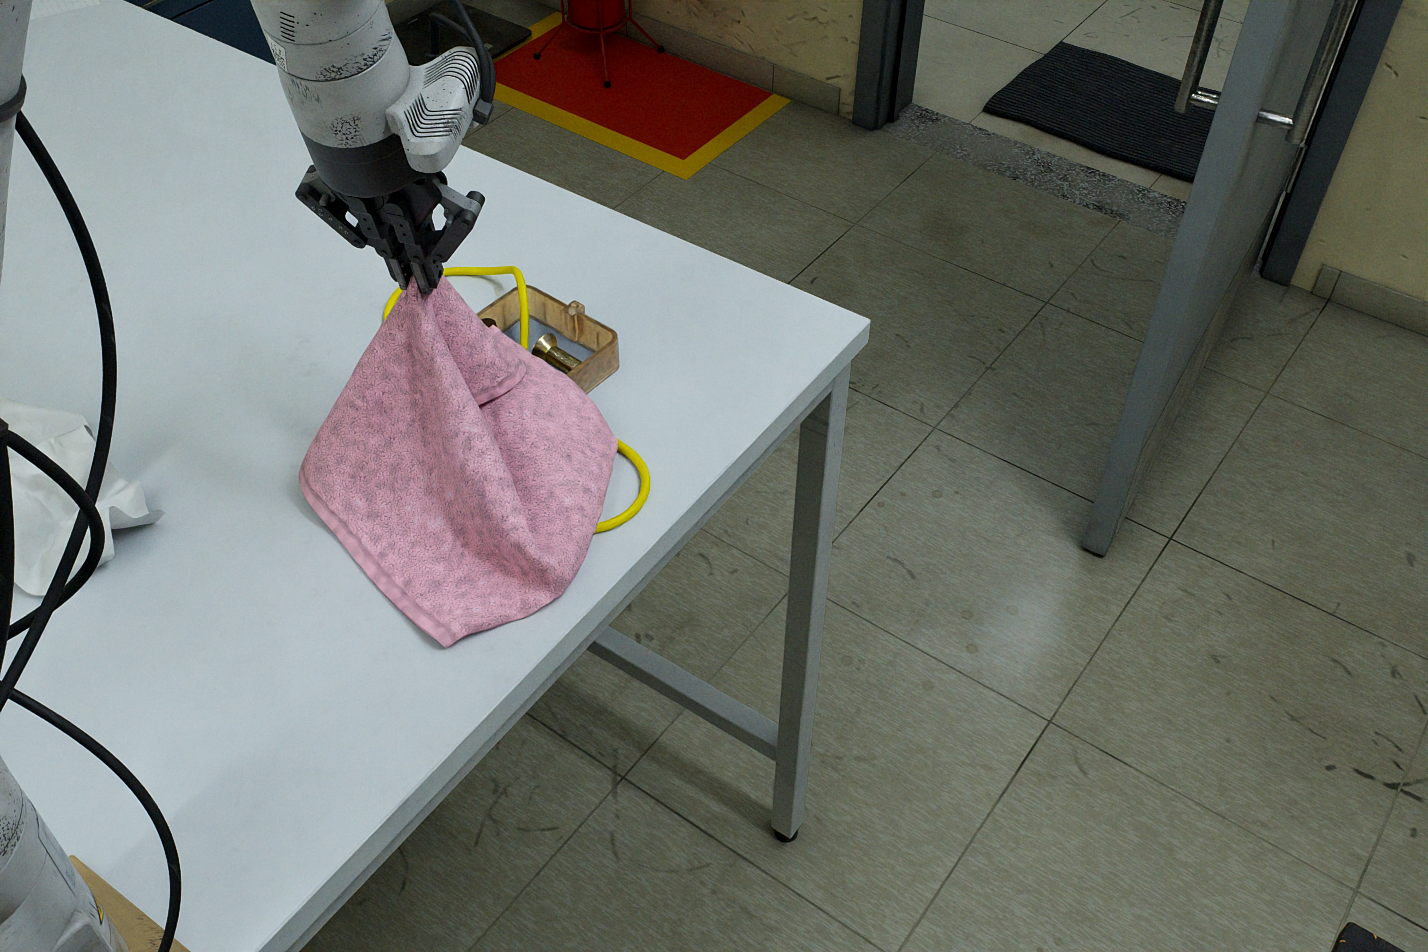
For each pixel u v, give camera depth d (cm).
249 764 89.1
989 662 207.1
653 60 334.9
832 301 268.8
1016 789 191.6
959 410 246.8
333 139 79.8
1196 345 221.4
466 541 100.5
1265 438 242.2
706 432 111.5
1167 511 229.5
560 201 134.6
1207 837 186.6
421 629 96.4
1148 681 204.9
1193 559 222.0
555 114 316.9
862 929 176.8
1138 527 226.9
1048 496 231.8
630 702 201.4
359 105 77.9
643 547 102.6
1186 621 213.0
